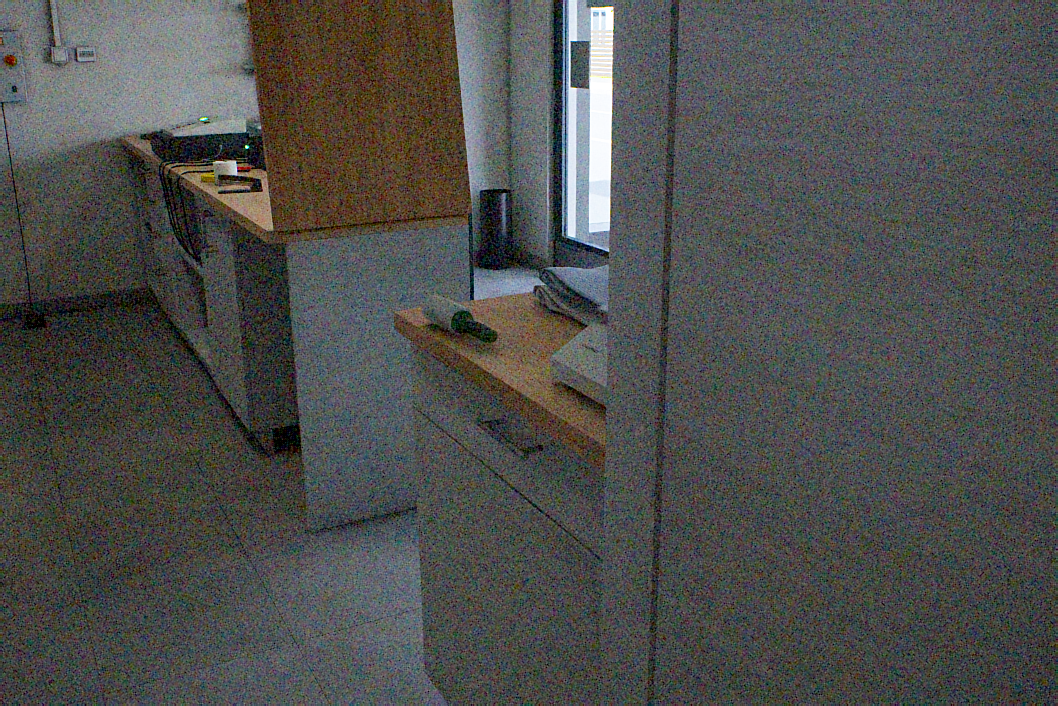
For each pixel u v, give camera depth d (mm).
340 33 2721
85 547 2945
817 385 698
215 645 2469
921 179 596
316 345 2888
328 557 2886
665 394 929
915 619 653
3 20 4982
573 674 1545
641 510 980
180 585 2740
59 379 4397
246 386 3476
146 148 4786
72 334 5062
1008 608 589
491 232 6295
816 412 703
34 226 5299
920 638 652
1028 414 558
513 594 1702
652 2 864
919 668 656
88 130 5301
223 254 3475
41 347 4853
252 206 3125
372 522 3092
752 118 712
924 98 585
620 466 1027
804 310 697
